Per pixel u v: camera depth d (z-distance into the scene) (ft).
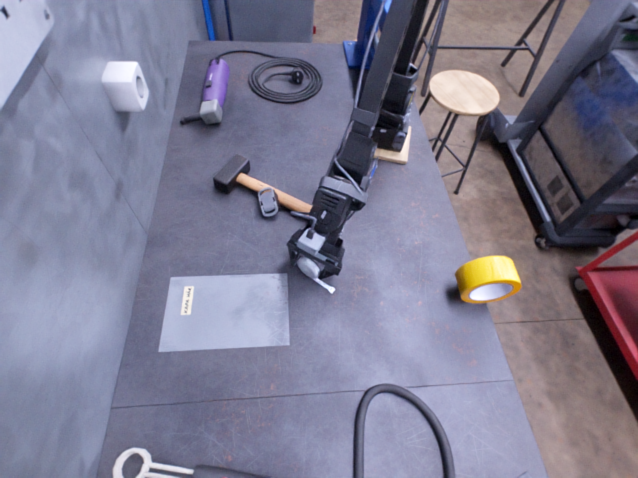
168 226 2.609
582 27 5.619
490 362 2.212
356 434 1.919
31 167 1.390
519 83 9.092
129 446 1.860
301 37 5.157
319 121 3.342
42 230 1.441
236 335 2.203
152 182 2.685
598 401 4.986
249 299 2.336
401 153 3.112
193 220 2.651
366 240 2.648
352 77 3.754
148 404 1.971
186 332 2.194
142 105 2.132
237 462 1.851
